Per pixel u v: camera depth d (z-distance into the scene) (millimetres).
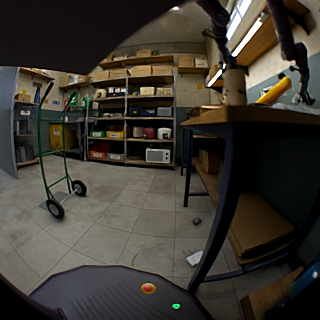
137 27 114
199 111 1189
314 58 227
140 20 102
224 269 343
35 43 92
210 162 1430
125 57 2432
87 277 188
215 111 263
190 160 1063
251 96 977
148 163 2208
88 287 145
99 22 96
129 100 2583
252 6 568
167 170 2164
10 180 860
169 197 1272
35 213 603
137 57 2367
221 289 213
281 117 182
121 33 122
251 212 540
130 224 817
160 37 2356
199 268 248
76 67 195
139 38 2383
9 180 847
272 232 318
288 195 428
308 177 308
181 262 459
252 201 650
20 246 219
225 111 205
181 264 443
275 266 192
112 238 637
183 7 1443
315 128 183
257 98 880
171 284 210
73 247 457
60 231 550
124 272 255
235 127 227
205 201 1142
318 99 265
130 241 634
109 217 870
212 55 2053
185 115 2537
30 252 235
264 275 179
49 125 2520
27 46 89
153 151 2199
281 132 210
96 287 156
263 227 382
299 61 249
